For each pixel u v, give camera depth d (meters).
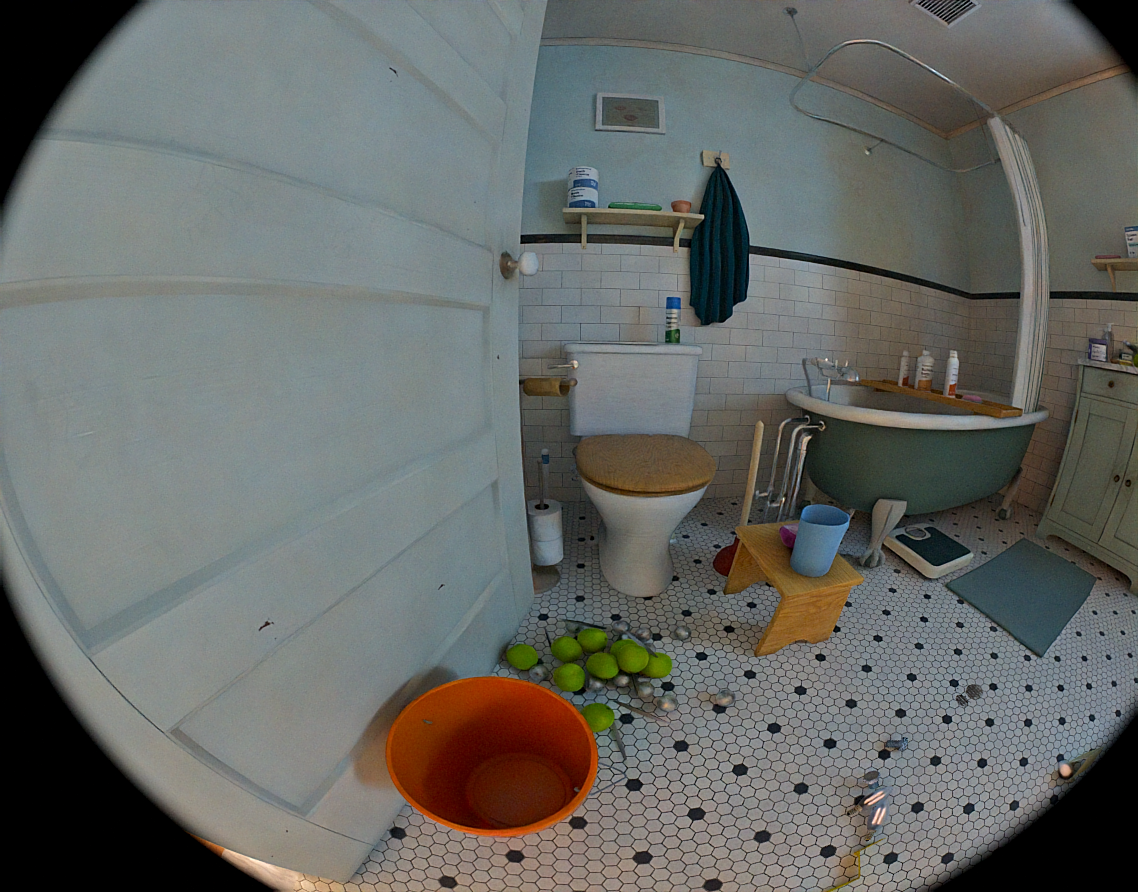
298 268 0.238
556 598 0.893
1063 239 0.689
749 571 0.878
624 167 1.276
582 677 0.572
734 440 1.510
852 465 0.935
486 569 0.632
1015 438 0.796
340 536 0.298
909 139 1.234
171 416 0.140
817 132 1.243
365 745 0.229
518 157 0.615
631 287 1.368
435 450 0.490
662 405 1.255
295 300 0.250
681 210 1.222
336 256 0.279
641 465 0.876
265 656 0.168
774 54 1.053
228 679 0.118
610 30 1.025
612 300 1.375
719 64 1.157
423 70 0.297
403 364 0.416
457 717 0.349
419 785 0.202
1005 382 1.225
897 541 0.945
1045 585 0.486
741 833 0.196
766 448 1.526
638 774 0.357
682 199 1.312
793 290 1.391
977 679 0.337
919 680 0.423
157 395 0.128
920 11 0.393
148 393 0.120
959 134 1.095
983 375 1.387
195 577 0.135
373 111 0.266
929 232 1.354
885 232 1.354
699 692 0.555
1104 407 0.491
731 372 1.451
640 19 0.937
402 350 0.411
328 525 0.284
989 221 1.151
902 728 0.316
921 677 0.429
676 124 1.236
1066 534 0.587
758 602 0.844
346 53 0.188
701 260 1.323
